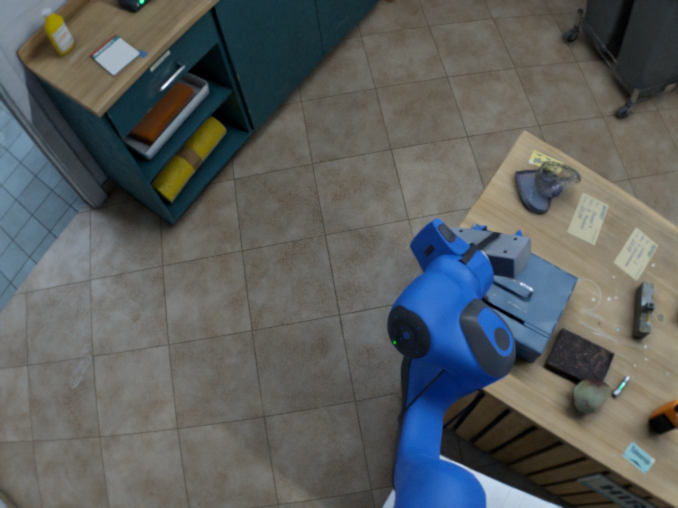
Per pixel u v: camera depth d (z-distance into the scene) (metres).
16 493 2.120
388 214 2.495
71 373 2.323
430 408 0.852
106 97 1.718
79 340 2.378
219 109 2.559
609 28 2.457
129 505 2.098
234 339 2.337
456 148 2.594
